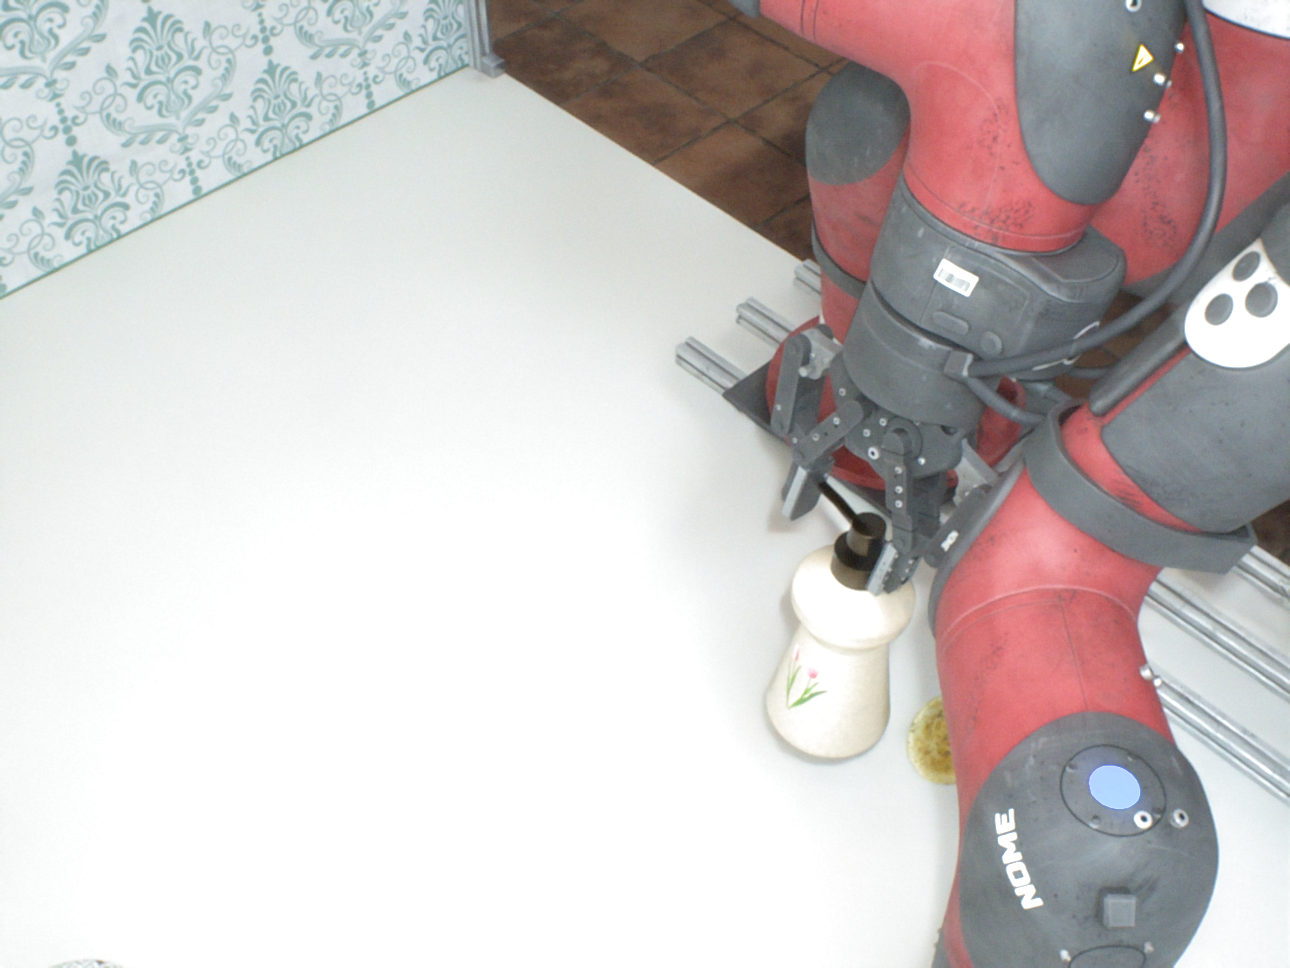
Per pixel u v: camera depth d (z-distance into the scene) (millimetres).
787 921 952
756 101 2795
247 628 1103
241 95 1409
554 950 938
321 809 1003
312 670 1078
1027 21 558
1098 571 608
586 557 1149
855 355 697
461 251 1390
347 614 1112
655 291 1353
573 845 987
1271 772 1001
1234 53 810
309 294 1349
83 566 1140
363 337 1312
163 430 1236
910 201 636
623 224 1417
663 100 2795
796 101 2795
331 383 1273
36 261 1350
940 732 1013
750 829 995
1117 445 576
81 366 1287
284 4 1385
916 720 1002
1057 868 524
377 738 1041
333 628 1103
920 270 643
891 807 1006
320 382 1274
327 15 1427
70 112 1290
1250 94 811
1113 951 532
